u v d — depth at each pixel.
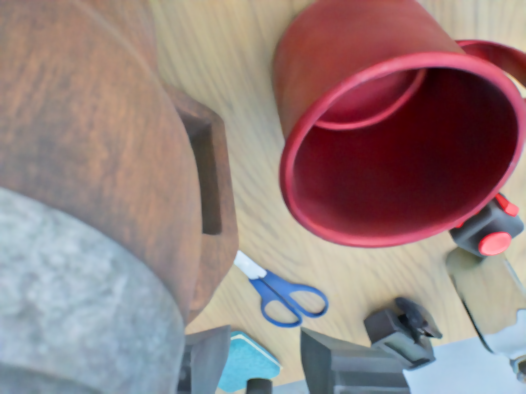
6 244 0.070
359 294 0.368
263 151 0.264
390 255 0.339
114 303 0.081
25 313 0.068
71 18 0.103
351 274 0.349
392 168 0.231
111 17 0.133
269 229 0.308
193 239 0.119
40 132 0.082
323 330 0.398
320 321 0.388
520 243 0.345
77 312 0.074
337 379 0.187
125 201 0.091
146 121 0.105
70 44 0.097
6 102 0.080
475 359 0.449
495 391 0.426
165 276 0.099
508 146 0.177
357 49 0.165
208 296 0.154
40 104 0.084
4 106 0.079
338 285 0.357
